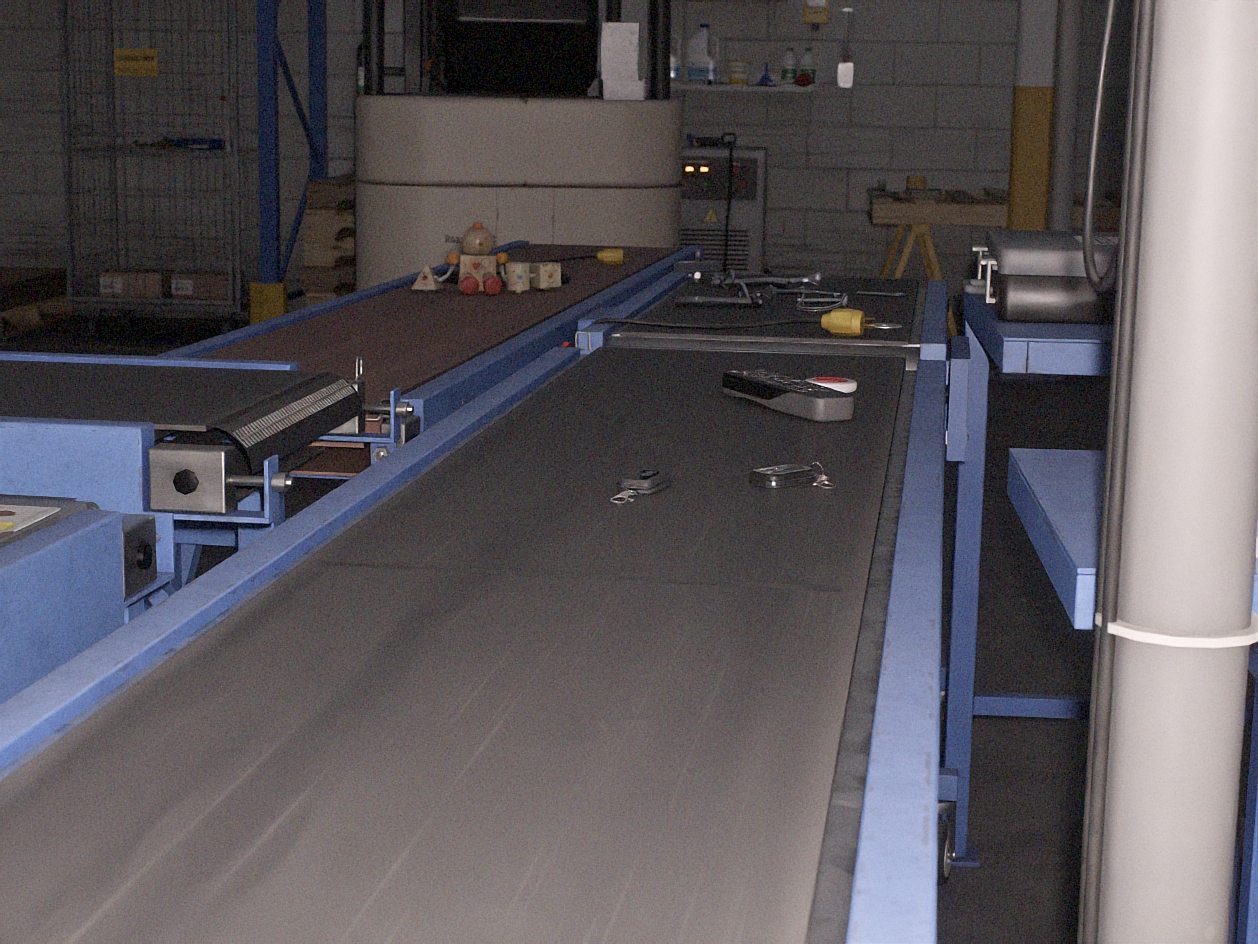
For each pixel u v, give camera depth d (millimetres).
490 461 1900
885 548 1598
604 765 1056
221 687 1180
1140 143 1127
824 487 1792
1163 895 1182
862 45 10176
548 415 2169
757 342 2889
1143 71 1121
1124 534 1173
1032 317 2741
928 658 1250
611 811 990
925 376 2484
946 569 5366
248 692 1172
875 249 10345
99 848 931
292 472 2643
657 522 1647
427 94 6694
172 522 1907
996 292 2793
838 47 10187
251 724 1114
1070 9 8618
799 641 1299
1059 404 8240
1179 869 1178
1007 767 3801
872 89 10210
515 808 991
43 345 9510
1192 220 1117
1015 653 4574
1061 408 8136
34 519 1757
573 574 1465
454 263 4046
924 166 10255
